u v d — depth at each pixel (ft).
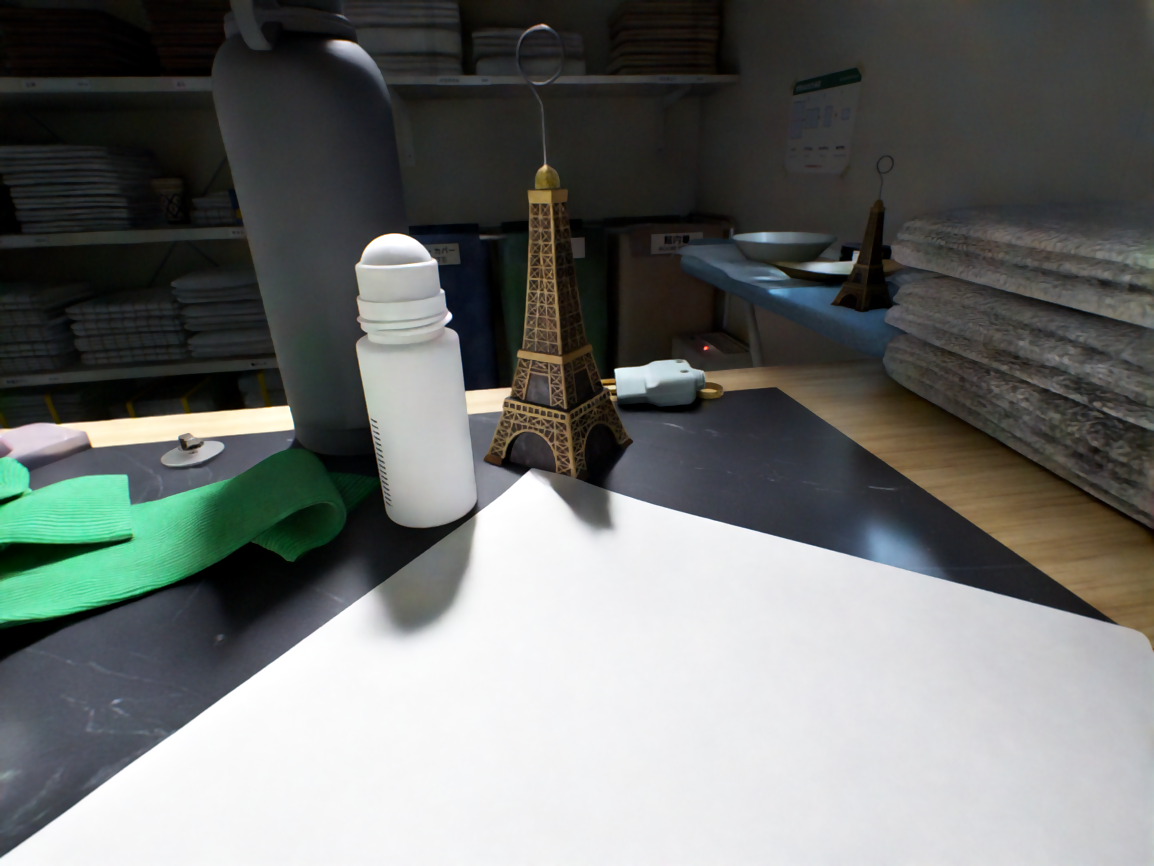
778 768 0.440
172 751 0.467
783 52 5.057
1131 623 0.574
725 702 0.496
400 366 0.665
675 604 0.610
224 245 6.687
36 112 5.929
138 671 0.548
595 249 5.955
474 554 0.700
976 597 0.607
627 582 0.645
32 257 6.415
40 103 5.323
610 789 0.429
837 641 0.556
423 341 0.680
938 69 3.425
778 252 3.523
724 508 0.784
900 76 3.728
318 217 0.803
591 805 0.418
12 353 5.509
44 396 5.787
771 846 0.390
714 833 0.398
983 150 3.175
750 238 3.974
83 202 5.198
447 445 0.725
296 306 0.851
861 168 4.185
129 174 5.380
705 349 5.902
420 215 6.913
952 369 1.034
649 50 5.697
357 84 0.784
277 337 0.896
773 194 5.453
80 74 4.785
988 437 0.969
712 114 6.642
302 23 0.747
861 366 1.330
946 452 0.923
